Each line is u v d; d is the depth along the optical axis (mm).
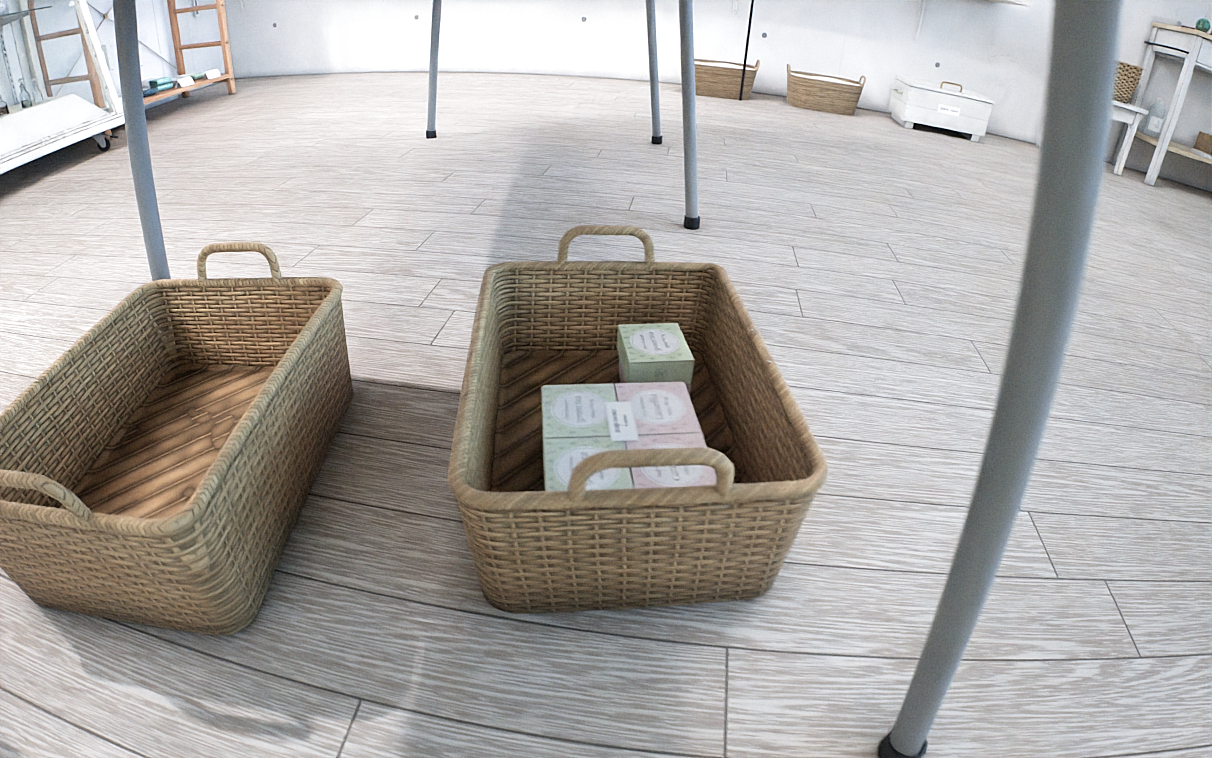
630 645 523
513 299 781
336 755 411
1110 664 504
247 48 3055
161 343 707
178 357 733
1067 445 794
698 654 520
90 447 571
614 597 535
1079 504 695
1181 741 428
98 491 549
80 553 399
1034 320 245
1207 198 2698
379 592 542
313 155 1702
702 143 1983
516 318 796
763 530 500
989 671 506
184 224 1244
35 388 491
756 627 545
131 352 648
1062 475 740
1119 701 470
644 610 555
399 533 603
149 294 676
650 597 542
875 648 529
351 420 739
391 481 661
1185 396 933
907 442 780
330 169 1582
